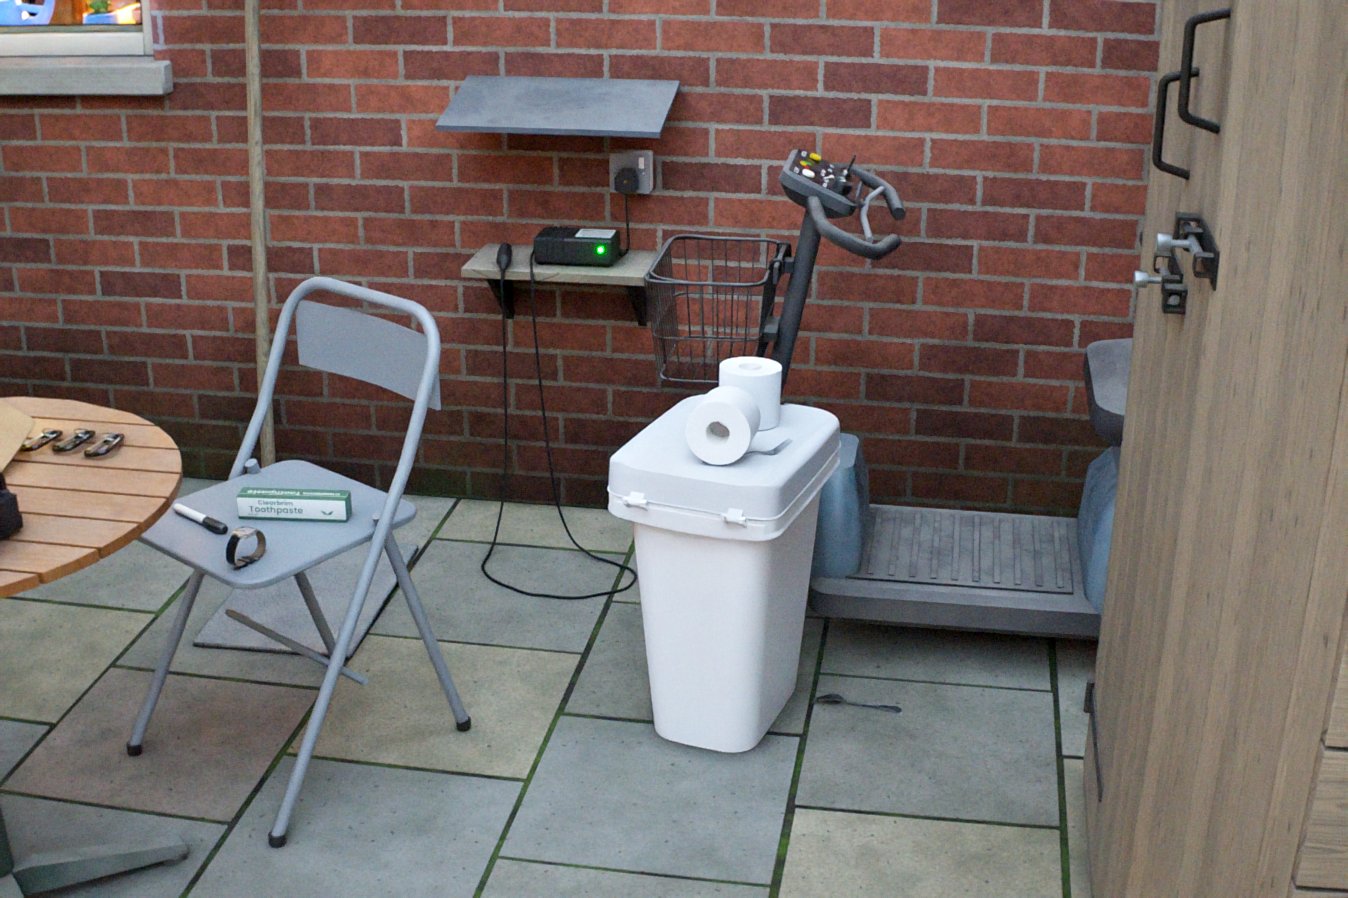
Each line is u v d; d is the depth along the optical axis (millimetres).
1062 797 2827
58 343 3995
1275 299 1442
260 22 3603
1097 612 3117
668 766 2919
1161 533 2101
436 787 2853
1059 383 3617
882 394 3695
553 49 3522
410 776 2883
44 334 3992
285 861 2650
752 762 2931
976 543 3343
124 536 2097
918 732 3019
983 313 3587
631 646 3312
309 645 3284
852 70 3435
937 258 3558
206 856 2657
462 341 3814
